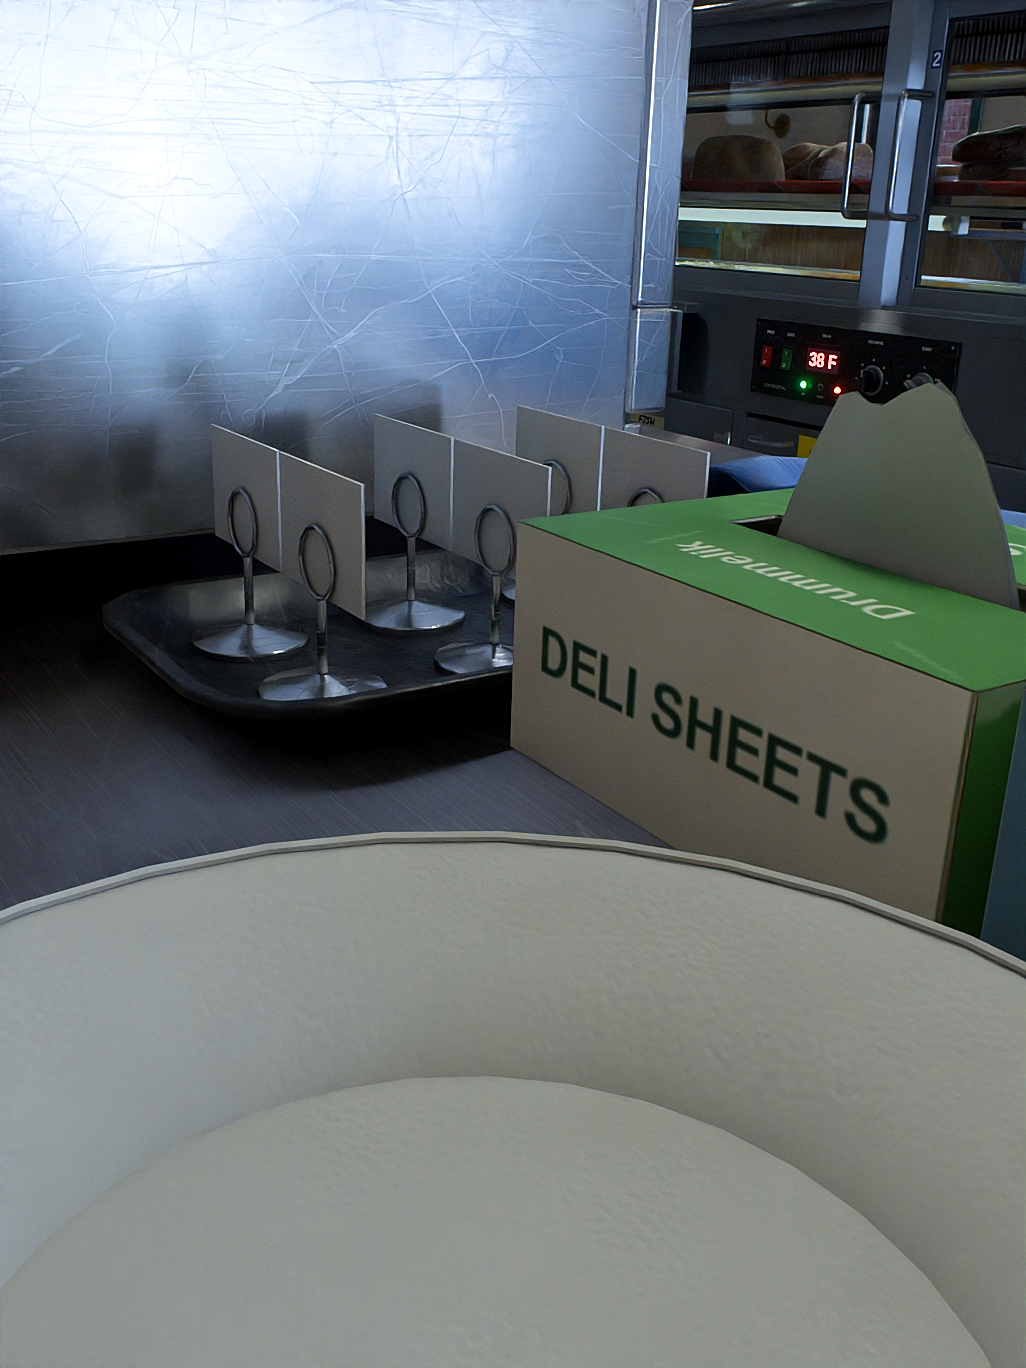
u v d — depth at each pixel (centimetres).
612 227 59.7
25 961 21.4
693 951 22.8
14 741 40.5
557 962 22.7
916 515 34.8
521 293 58.1
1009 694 26.7
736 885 24.3
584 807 37.3
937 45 201.9
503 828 35.9
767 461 70.9
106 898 23.1
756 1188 19.4
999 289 263.9
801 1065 20.7
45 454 49.0
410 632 50.6
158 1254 17.8
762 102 303.6
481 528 46.9
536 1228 18.5
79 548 62.6
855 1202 19.1
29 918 22.3
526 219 57.1
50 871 32.9
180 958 22.0
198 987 21.5
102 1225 18.3
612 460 51.0
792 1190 19.4
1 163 45.3
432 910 23.7
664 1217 18.8
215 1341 16.5
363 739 41.5
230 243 50.4
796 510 38.6
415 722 43.0
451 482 48.2
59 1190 18.4
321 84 50.5
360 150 52.1
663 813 35.3
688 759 34.0
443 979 22.4
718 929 23.2
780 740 31.0
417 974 22.5
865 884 29.4
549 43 55.2
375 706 40.3
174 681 41.0
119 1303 17.0
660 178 60.6
